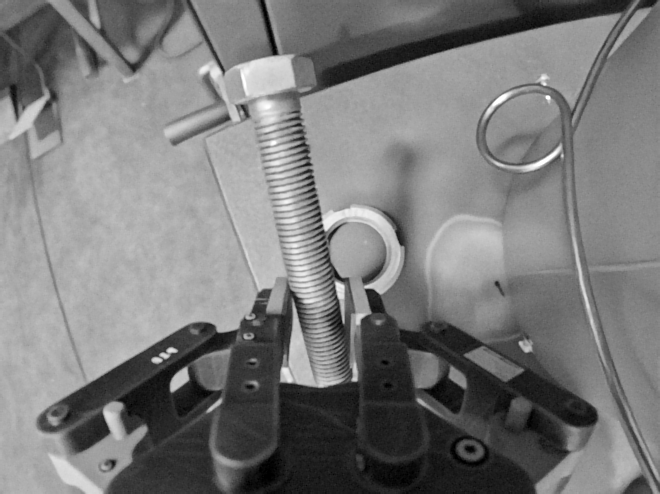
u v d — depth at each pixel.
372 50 0.314
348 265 0.239
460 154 0.245
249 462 0.056
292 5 0.223
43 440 0.064
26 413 1.091
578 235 0.125
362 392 0.078
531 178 0.199
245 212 0.242
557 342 0.179
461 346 0.105
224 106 0.350
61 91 1.193
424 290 0.238
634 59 0.106
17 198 1.158
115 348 1.115
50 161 1.169
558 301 0.165
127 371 0.087
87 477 0.063
